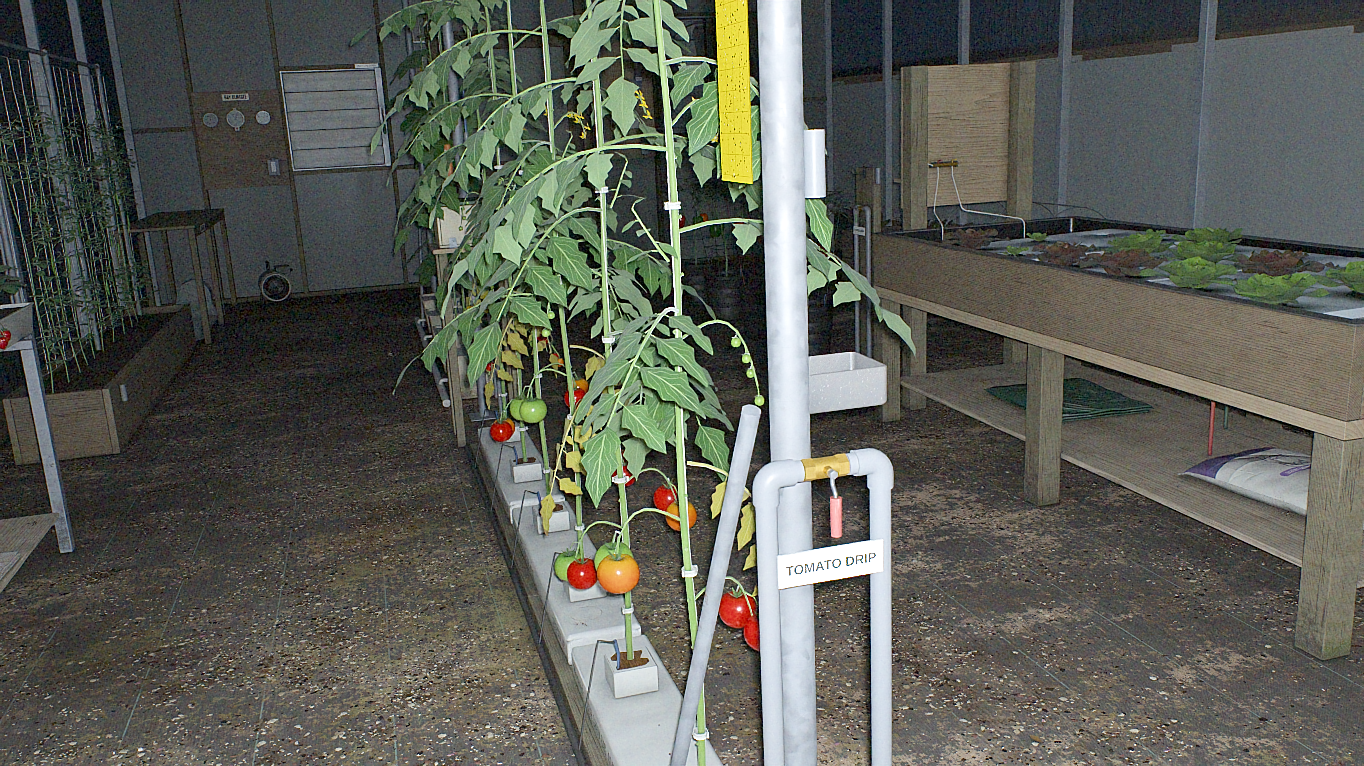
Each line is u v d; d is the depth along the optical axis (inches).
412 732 99.22
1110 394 168.21
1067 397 167.22
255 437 199.61
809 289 75.43
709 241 408.70
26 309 142.79
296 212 362.56
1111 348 127.85
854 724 96.89
